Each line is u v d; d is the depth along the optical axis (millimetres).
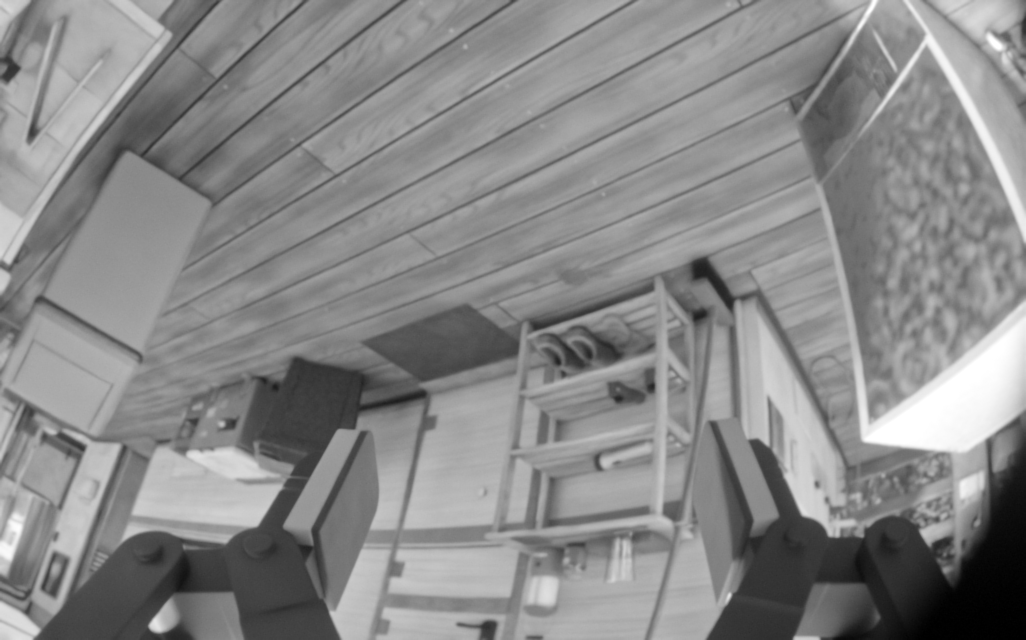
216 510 3550
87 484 4907
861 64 1132
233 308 2692
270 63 1659
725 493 95
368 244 2137
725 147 1485
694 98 1407
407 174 1850
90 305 1742
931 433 751
